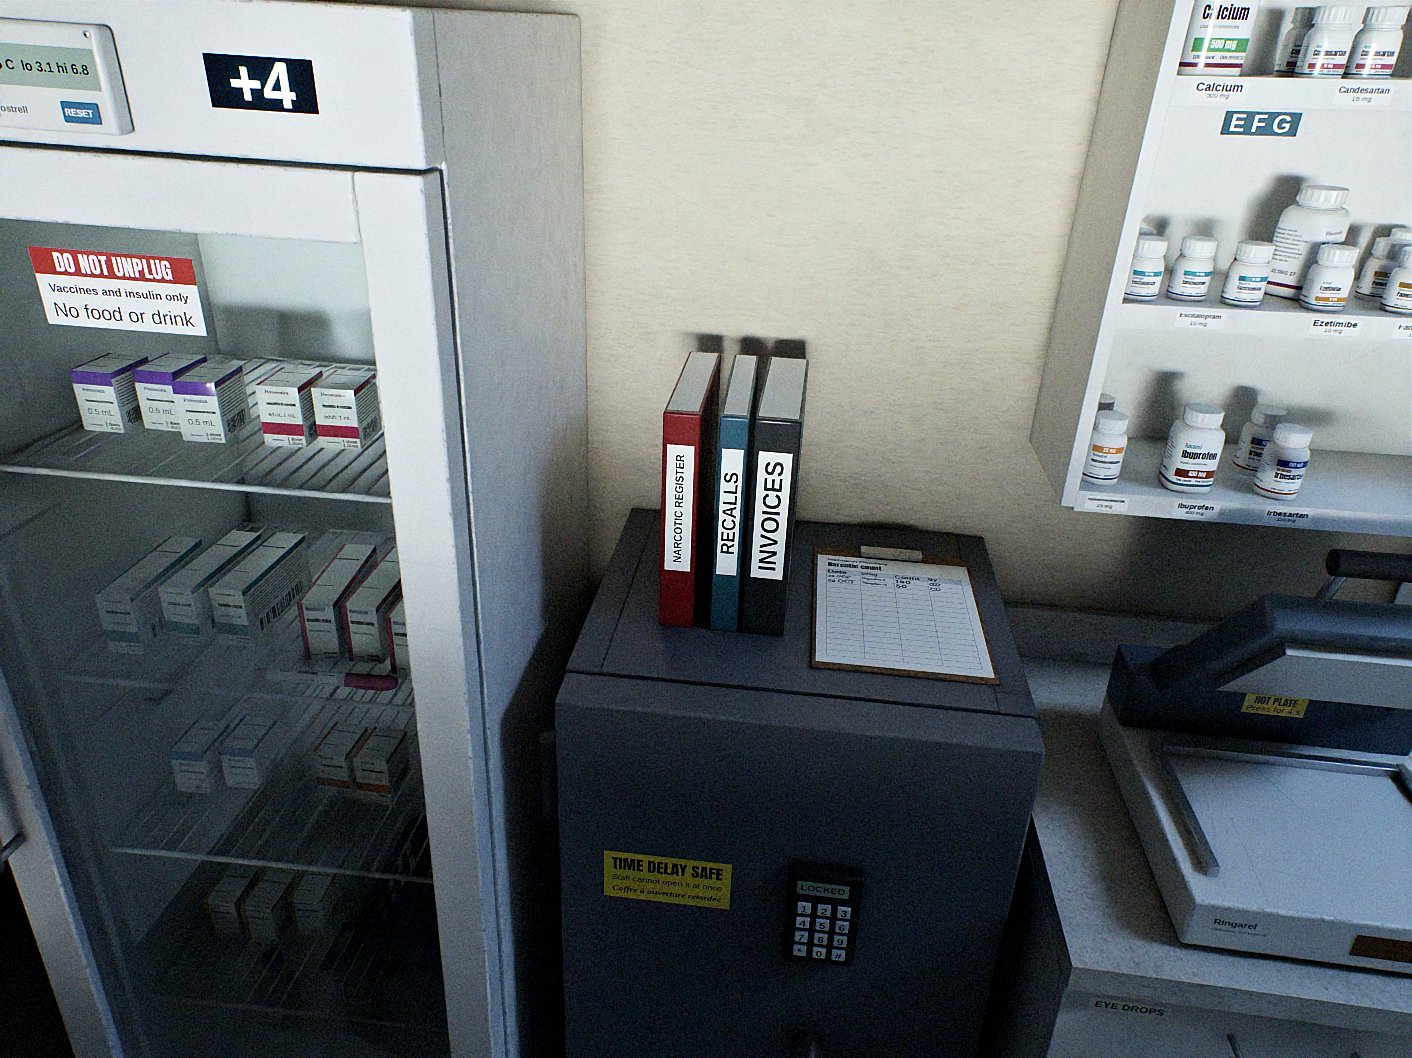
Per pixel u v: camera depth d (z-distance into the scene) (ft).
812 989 4.314
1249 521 4.193
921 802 3.807
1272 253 3.855
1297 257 4.002
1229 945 3.660
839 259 4.638
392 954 5.160
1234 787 4.142
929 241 4.559
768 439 3.842
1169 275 4.410
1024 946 4.271
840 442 5.033
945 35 4.195
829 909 4.007
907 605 4.469
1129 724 4.456
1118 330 4.634
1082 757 4.653
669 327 4.870
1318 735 4.371
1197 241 3.891
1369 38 3.556
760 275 4.711
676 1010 4.468
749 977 4.326
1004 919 4.016
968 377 4.815
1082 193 4.343
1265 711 4.347
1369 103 3.489
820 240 4.610
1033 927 4.155
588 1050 4.652
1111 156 3.969
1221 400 4.724
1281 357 4.609
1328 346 4.567
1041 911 4.056
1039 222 4.473
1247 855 3.803
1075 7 4.103
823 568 4.746
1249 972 3.634
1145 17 3.718
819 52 4.273
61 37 2.639
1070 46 4.164
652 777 3.902
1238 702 4.344
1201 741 4.402
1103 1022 3.769
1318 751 4.377
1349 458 4.687
